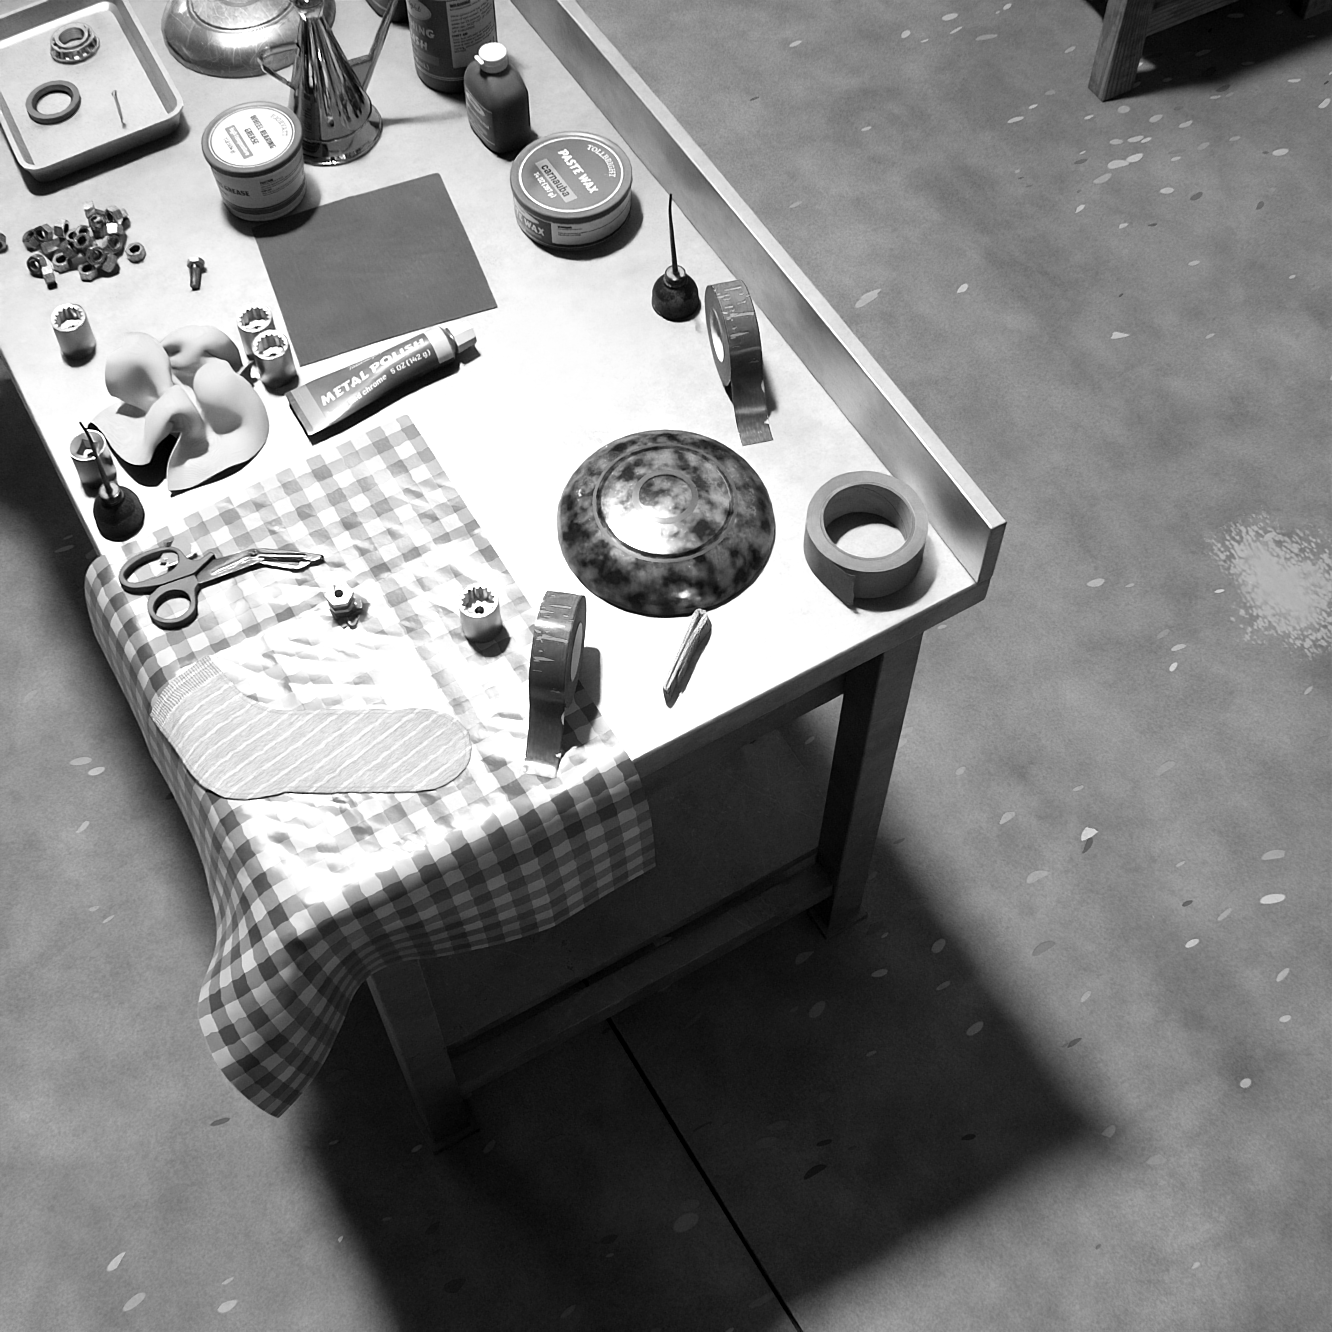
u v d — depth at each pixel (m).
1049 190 3.183
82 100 2.060
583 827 1.668
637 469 1.764
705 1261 2.312
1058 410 2.952
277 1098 1.686
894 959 2.508
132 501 1.762
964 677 2.717
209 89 2.070
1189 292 3.075
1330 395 2.974
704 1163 2.373
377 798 1.641
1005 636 2.751
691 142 1.903
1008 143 3.237
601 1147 2.382
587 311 1.909
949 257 3.105
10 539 2.827
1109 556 2.820
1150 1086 2.422
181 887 2.552
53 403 1.853
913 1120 2.401
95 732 2.666
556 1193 2.353
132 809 2.608
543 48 2.099
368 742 1.665
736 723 1.711
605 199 1.915
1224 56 3.358
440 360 1.851
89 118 2.045
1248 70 3.342
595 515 1.745
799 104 3.278
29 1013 2.460
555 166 1.938
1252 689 2.710
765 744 2.471
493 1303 2.284
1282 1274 2.299
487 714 1.683
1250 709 2.694
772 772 2.452
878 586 1.728
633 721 1.681
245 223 1.969
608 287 1.925
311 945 1.591
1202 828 2.602
